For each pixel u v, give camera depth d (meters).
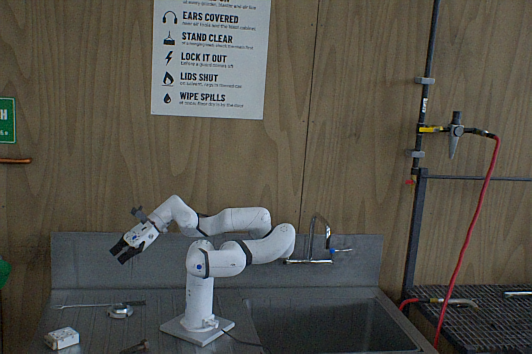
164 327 2.109
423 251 2.727
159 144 2.381
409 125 2.566
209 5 2.290
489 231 2.768
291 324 2.504
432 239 2.721
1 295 2.405
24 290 2.418
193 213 2.118
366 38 2.439
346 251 2.558
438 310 2.475
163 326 2.114
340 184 2.570
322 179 2.549
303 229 2.588
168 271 2.469
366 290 2.615
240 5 2.312
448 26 2.494
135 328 2.127
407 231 2.687
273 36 2.365
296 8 2.356
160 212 2.130
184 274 2.486
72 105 2.283
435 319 2.402
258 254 2.057
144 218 2.100
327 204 2.581
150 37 2.278
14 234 2.357
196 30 2.303
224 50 2.341
